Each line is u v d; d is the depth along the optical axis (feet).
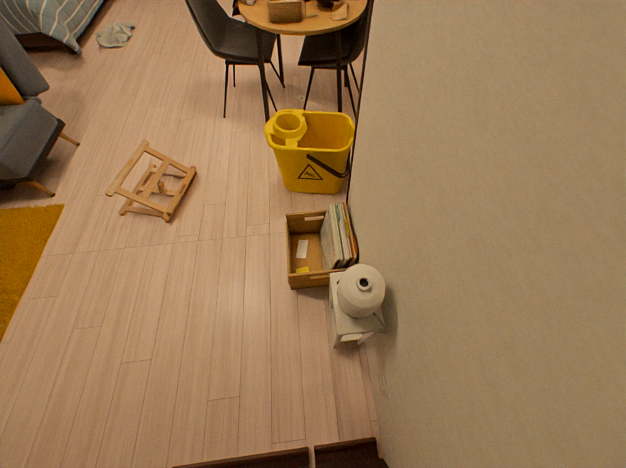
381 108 2.159
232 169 6.103
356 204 3.734
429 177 1.439
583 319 0.674
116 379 4.012
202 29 5.219
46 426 3.725
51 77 7.891
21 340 4.282
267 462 3.464
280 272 4.864
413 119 1.568
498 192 0.929
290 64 8.255
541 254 0.779
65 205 5.597
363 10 4.973
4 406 3.841
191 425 3.734
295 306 4.558
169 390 3.942
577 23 0.618
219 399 3.887
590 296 0.651
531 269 0.821
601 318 0.630
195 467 3.386
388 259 2.396
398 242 2.069
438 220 1.386
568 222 0.688
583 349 0.682
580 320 0.682
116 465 3.519
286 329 4.372
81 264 4.935
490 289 1.025
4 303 4.512
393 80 1.829
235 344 4.257
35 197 5.699
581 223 0.655
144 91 7.559
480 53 0.950
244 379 4.014
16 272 4.780
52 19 7.459
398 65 1.714
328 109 7.175
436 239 1.430
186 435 3.678
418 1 1.365
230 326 4.394
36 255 4.939
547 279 0.767
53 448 3.606
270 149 6.424
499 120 0.891
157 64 8.243
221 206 5.590
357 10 4.961
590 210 0.631
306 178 5.270
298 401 3.877
